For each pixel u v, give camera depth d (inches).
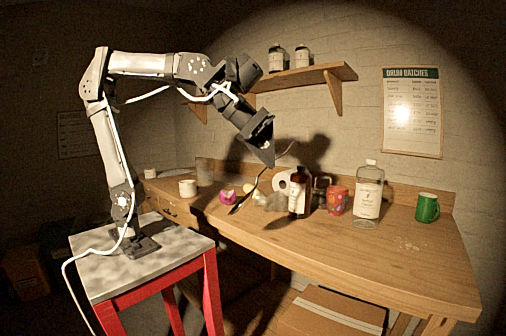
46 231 42.06
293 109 45.14
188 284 50.70
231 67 14.60
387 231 21.41
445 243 16.33
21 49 31.39
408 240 18.61
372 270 14.71
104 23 54.16
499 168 16.95
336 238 20.93
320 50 37.44
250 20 48.89
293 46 41.70
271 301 45.35
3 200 36.26
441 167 25.27
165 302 27.52
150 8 66.03
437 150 25.18
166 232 20.14
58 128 51.50
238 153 60.10
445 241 16.73
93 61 12.47
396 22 25.05
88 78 12.71
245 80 15.35
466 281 9.84
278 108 47.82
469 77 18.40
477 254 20.26
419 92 25.64
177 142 87.83
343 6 31.15
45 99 45.44
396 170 31.37
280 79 38.26
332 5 32.80
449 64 20.55
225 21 55.91
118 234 16.43
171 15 74.25
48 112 47.58
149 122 79.20
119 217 15.60
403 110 28.40
